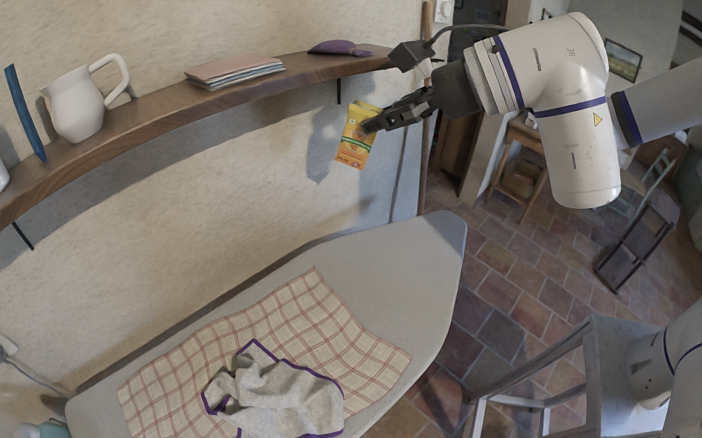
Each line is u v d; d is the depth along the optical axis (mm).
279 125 506
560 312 1388
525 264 1690
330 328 500
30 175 155
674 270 1501
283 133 523
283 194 610
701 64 113
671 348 256
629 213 2149
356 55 383
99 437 262
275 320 507
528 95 256
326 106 562
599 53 180
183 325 572
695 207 1896
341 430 353
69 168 171
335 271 602
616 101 253
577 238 1872
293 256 756
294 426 353
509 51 239
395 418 1033
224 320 497
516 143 2291
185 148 393
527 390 1065
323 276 592
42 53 154
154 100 266
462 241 673
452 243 668
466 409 1040
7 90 133
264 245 650
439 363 1230
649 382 280
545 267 1663
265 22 368
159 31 265
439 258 633
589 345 450
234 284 639
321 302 542
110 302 395
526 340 1280
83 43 194
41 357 280
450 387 1131
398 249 653
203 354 439
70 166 171
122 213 356
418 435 967
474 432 853
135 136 213
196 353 438
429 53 330
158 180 383
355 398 401
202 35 313
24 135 181
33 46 138
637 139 246
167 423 327
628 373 346
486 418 992
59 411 327
